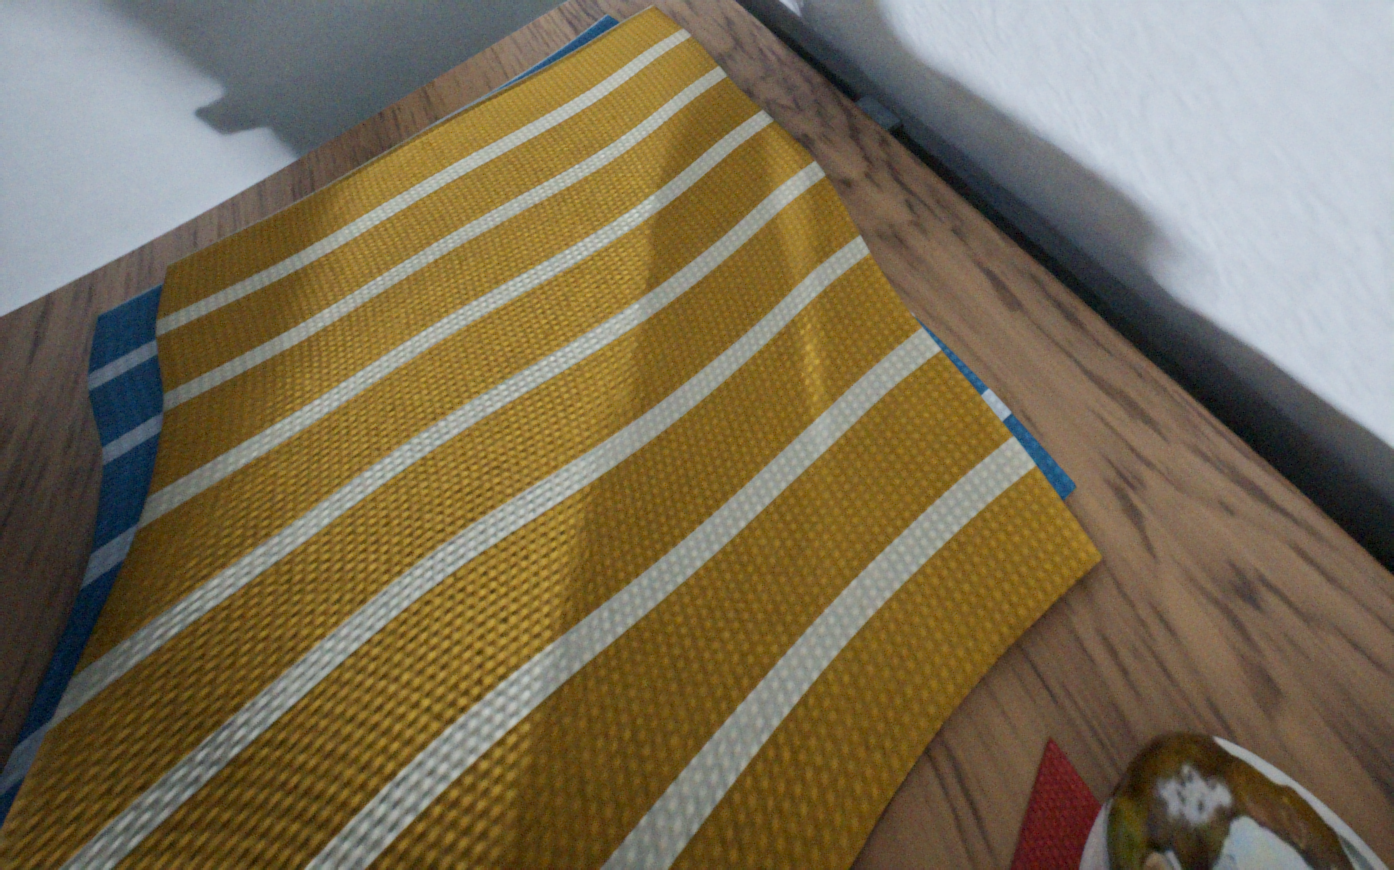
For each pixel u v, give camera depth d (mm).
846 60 491
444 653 301
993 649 257
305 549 342
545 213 435
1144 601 262
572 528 316
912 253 367
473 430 356
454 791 278
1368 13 172
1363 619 251
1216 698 246
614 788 264
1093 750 245
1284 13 190
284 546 345
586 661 286
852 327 339
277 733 305
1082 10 256
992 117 361
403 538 332
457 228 444
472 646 300
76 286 495
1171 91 243
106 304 478
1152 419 296
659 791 260
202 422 393
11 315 492
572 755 272
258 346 420
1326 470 300
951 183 461
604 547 308
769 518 300
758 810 250
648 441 331
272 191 513
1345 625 251
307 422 381
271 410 390
